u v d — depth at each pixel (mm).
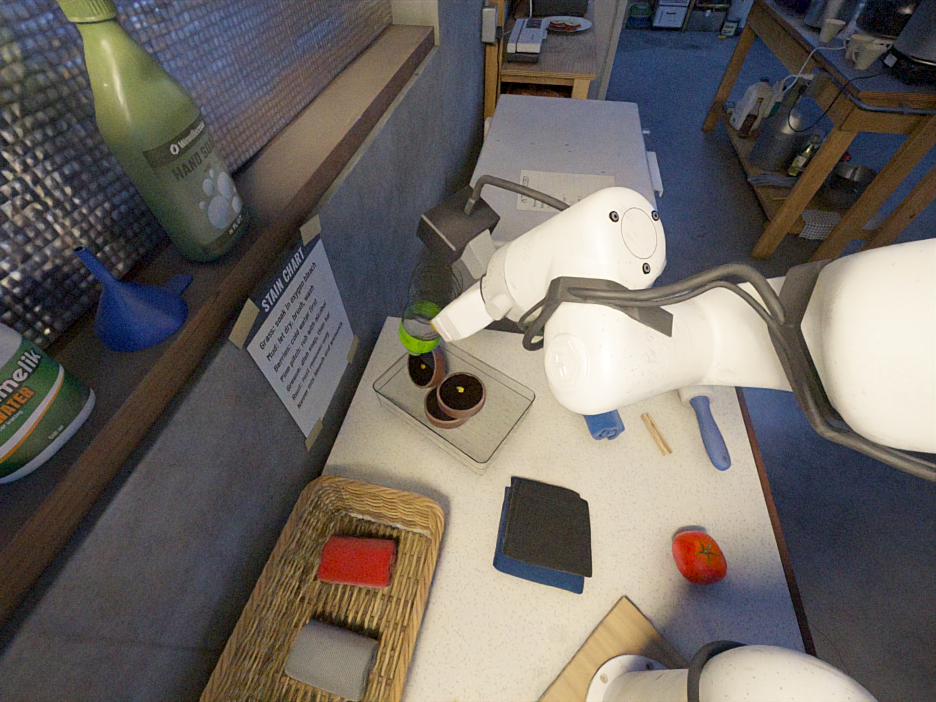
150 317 358
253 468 489
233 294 432
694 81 4010
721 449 615
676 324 278
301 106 672
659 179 1266
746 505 599
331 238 602
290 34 620
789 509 1453
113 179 394
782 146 2389
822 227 2148
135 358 355
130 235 419
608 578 540
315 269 565
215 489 428
